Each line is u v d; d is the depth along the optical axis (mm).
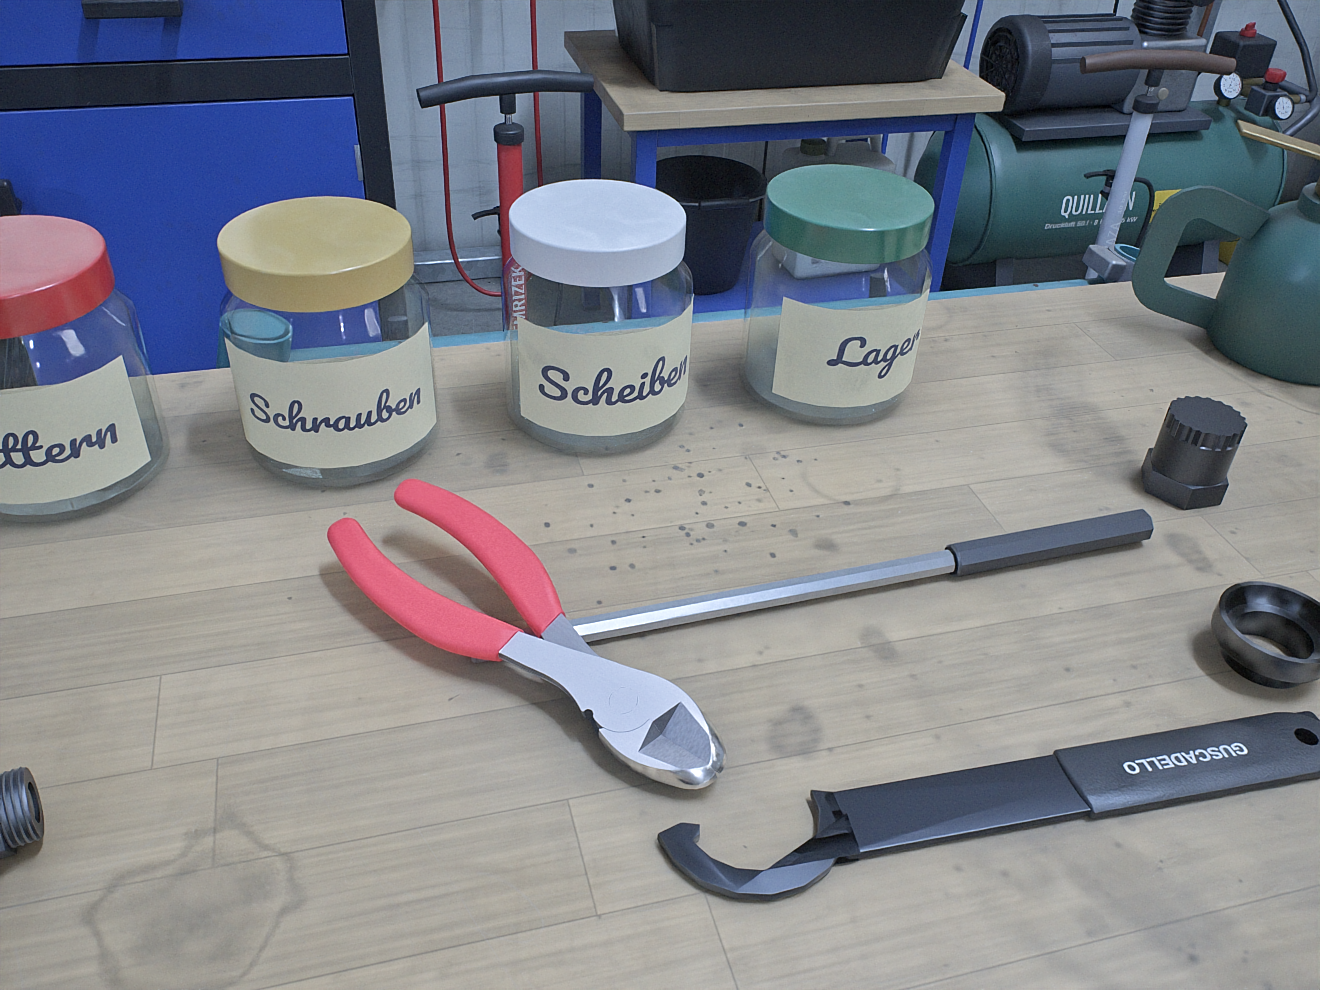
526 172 2460
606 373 478
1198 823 360
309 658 401
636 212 481
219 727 375
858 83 1906
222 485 479
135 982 304
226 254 433
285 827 344
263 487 479
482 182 2447
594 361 474
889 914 329
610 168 2505
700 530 468
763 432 528
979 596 442
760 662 409
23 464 432
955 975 315
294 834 343
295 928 318
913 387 566
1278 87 2426
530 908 326
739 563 452
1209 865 347
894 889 336
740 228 2071
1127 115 2244
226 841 340
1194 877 343
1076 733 388
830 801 355
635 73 1911
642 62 1878
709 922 325
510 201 1682
